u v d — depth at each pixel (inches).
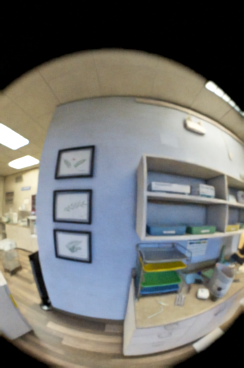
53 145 40.67
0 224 127.50
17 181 143.40
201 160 35.62
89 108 38.43
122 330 36.84
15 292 47.25
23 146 74.53
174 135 36.16
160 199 35.49
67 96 33.92
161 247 39.08
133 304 26.85
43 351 13.80
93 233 40.88
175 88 23.10
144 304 24.16
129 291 40.63
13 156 87.00
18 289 51.81
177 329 16.36
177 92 25.29
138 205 34.91
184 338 16.32
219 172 24.24
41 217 42.52
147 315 19.75
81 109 38.75
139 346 17.67
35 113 39.84
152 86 26.62
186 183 36.60
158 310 20.87
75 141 39.79
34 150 88.37
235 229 25.28
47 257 43.30
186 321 16.04
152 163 30.41
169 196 26.03
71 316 44.15
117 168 39.05
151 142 37.37
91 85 28.67
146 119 36.77
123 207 39.56
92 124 38.82
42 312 40.62
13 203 145.40
